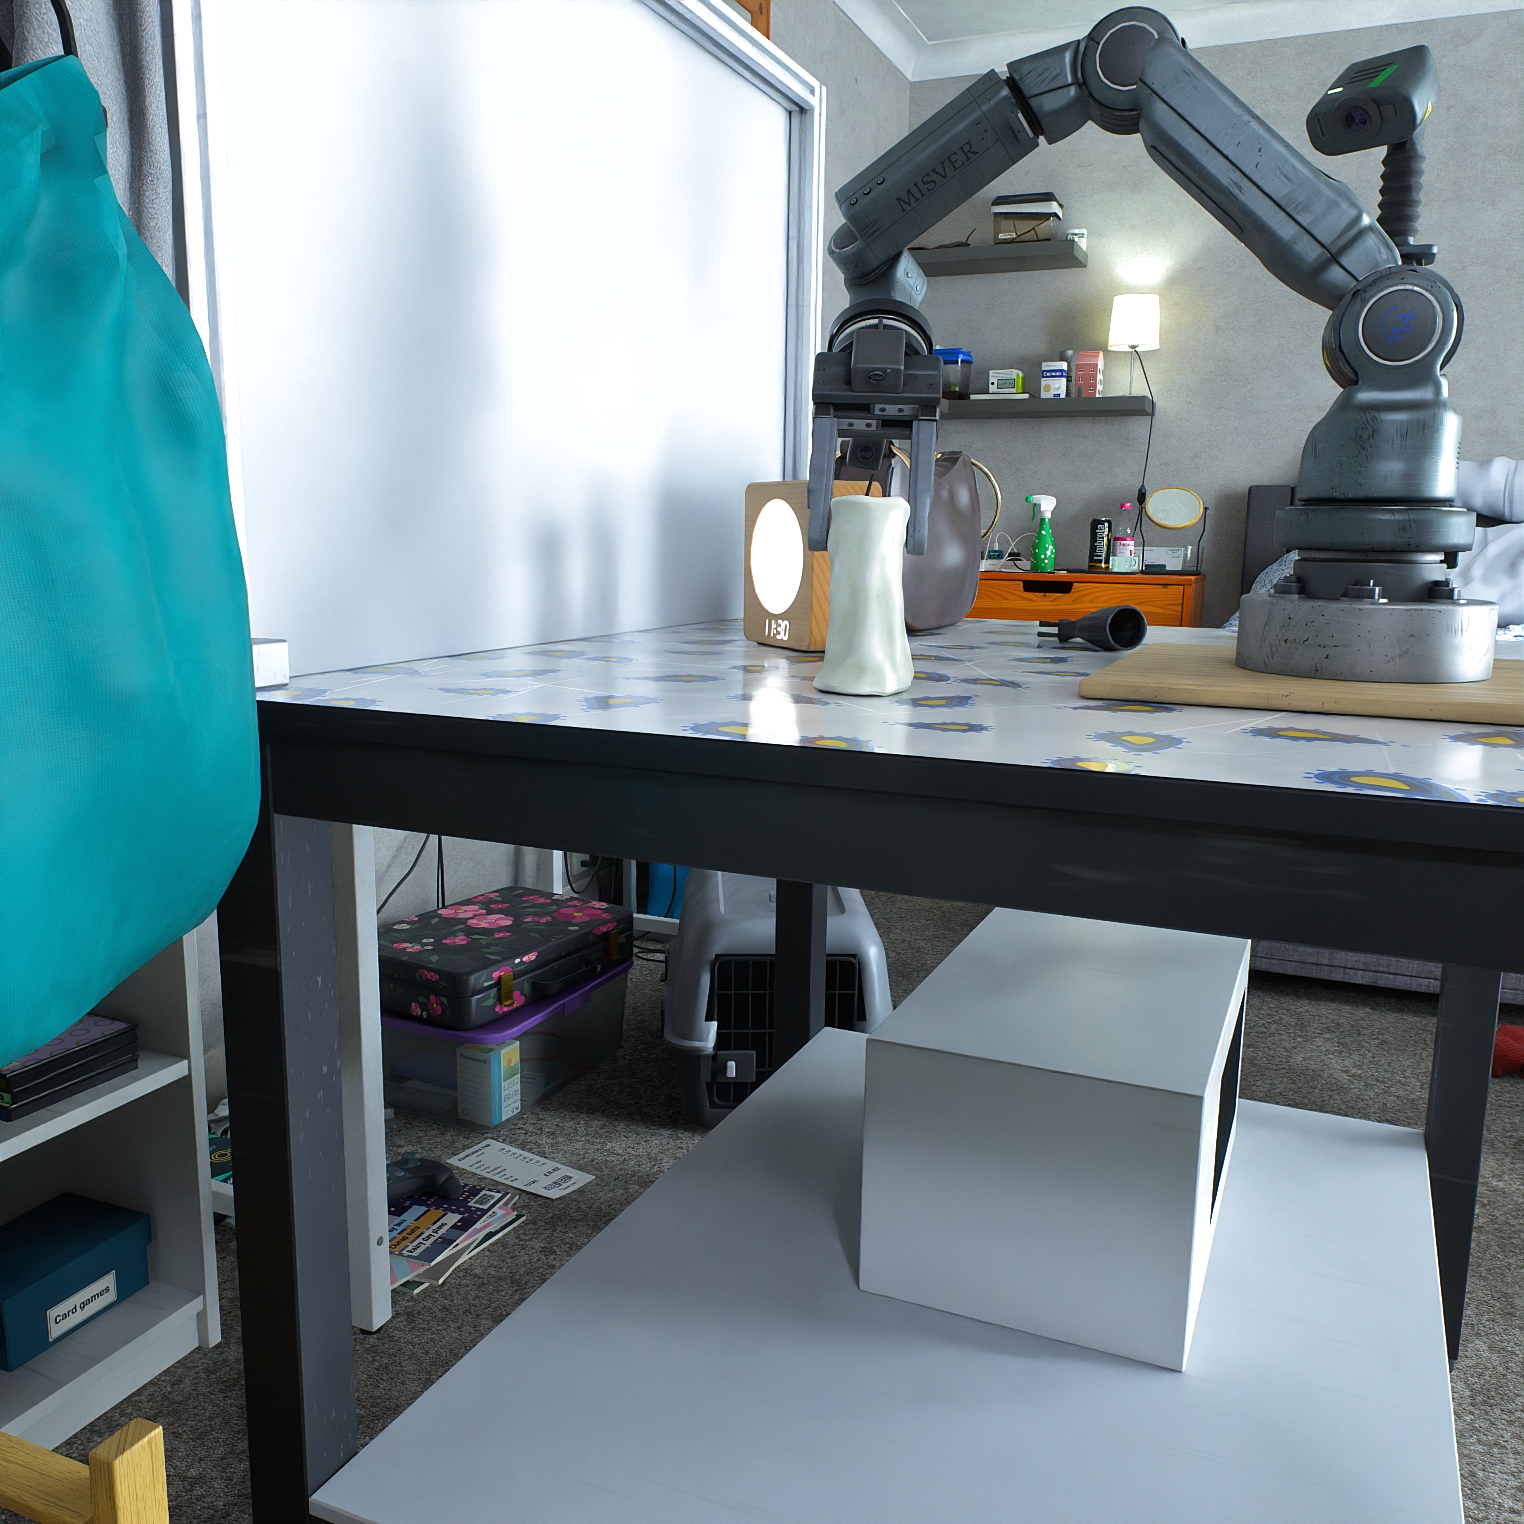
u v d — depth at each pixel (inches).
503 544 40.20
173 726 19.11
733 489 54.46
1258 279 157.37
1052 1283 38.70
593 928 79.17
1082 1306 38.43
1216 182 31.28
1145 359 163.69
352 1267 53.73
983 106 32.61
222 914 30.40
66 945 18.24
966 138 33.03
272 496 31.55
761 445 56.59
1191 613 152.24
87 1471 26.66
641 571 48.06
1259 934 21.15
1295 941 20.95
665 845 25.35
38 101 18.18
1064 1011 42.35
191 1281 52.94
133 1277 52.61
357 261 33.49
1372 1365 38.00
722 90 50.65
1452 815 19.41
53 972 17.98
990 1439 34.68
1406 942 20.29
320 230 32.25
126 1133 53.10
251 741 21.61
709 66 49.54
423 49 35.07
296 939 30.33
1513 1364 53.33
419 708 27.47
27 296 17.97
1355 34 149.64
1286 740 24.85
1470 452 151.53
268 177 30.62
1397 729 26.46
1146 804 21.17
